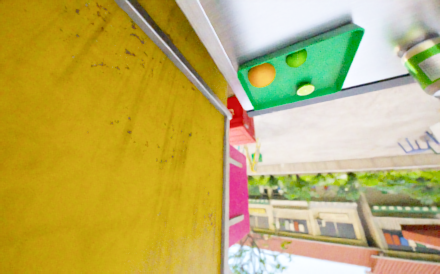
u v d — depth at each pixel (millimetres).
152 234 244
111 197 200
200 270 334
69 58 183
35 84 152
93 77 205
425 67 253
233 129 1519
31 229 133
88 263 165
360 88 405
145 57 299
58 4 181
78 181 171
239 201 639
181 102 383
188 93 421
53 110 162
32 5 159
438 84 238
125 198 216
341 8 226
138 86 272
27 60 149
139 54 286
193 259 320
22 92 143
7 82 135
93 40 213
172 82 364
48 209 145
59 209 152
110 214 195
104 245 182
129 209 218
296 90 410
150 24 300
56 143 160
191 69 420
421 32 253
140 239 224
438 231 2913
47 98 159
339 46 283
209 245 382
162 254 254
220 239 437
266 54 310
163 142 303
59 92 169
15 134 135
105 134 207
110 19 243
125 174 222
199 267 332
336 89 376
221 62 333
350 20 242
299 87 376
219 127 578
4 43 137
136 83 269
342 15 236
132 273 204
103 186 193
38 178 143
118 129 225
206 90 488
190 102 422
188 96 418
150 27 300
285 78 369
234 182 625
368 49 290
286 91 416
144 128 268
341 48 287
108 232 189
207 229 387
